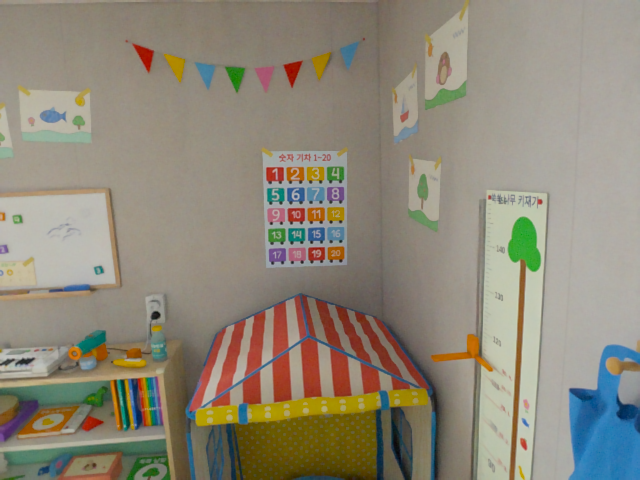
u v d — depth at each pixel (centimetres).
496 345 85.8
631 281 51.6
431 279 123.1
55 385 173.1
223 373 128.9
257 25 161.4
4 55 152.9
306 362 117.1
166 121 163.3
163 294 172.3
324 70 167.0
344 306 183.8
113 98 159.8
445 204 109.7
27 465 176.0
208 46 160.7
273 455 189.2
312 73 166.6
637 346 49.8
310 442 189.8
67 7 152.8
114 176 164.4
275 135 168.9
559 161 64.0
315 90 167.8
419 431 131.9
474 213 93.5
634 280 51.2
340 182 174.7
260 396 112.3
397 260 158.4
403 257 150.4
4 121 156.4
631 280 51.6
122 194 165.8
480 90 87.5
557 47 62.8
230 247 174.1
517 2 72.2
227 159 168.3
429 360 128.4
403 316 154.3
